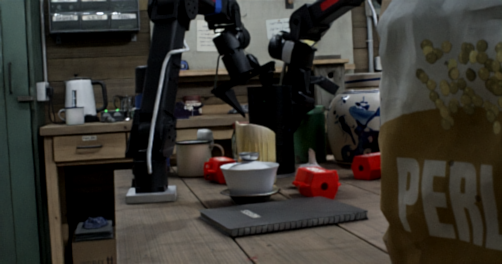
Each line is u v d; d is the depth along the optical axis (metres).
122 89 3.151
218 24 1.439
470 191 0.406
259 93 1.299
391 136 0.468
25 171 2.681
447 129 0.425
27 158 2.681
